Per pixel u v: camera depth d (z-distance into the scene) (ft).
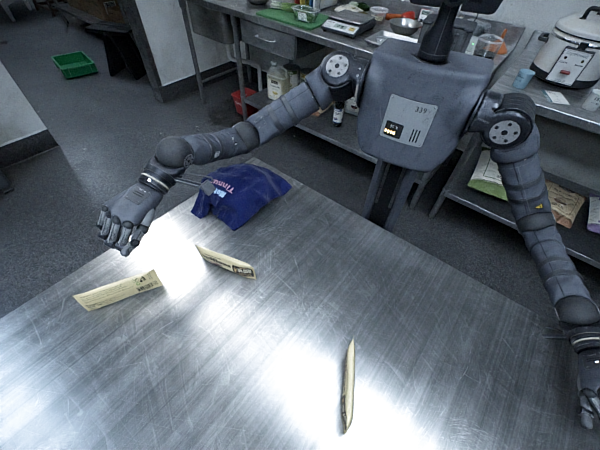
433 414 1.803
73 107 9.204
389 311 2.228
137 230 1.829
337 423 1.750
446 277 2.448
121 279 2.295
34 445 1.618
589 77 4.458
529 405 1.860
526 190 2.517
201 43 9.651
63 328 2.033
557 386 1.940
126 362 1.912
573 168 6.532
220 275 2.359
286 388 1.858
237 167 2.858
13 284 5.271
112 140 8.188
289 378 1.896
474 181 6.048
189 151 2.010
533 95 4.475
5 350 1.924
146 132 8.514
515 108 2.157
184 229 2.646
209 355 1.963
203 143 2.190
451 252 6.205
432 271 2.480
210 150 2.258
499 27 5.836
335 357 1.993
